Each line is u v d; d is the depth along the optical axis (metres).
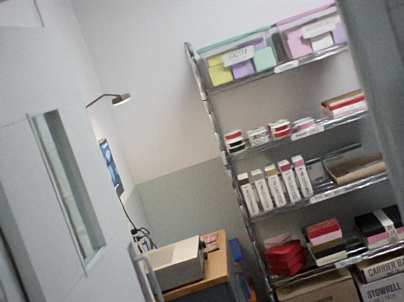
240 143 3.788
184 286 3.043
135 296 2.484
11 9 2.754
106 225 2.416
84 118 2.551
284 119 4.193
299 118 4.191
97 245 2.345
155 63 4.160
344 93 4.167
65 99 2.408
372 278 3.881
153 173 4.251
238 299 3.172
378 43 1.554
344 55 4.136
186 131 4.213
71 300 1.922
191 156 4.233
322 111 4.085
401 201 1.639
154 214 4.285
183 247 3.247
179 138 4.219
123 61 4.162
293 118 4.192
